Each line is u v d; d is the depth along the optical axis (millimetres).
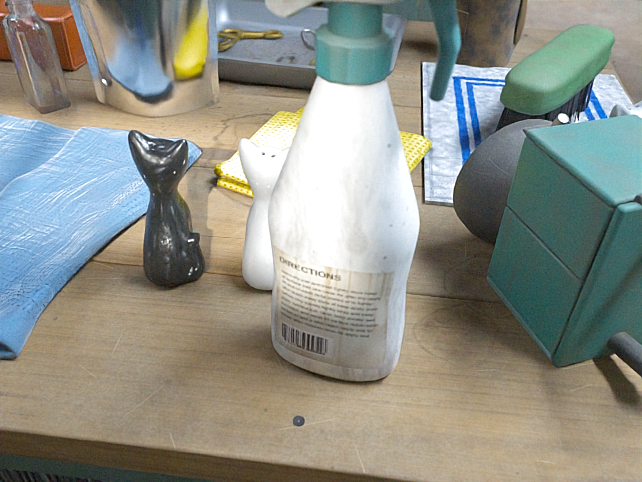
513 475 326
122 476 470
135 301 422
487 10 713
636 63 2878
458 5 733
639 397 369
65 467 472
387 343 347
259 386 367
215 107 660
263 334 400
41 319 406
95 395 359
